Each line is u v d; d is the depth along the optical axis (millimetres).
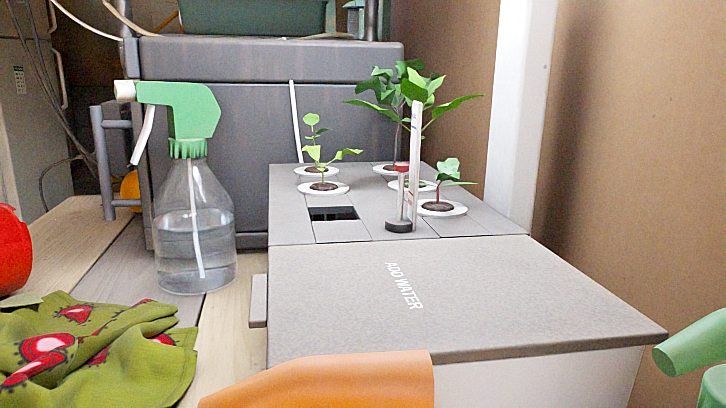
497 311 224
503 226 342
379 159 594
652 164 296
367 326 209
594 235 352
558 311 225
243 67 538
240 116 551
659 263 293
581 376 211
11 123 2463
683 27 271
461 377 199
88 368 373
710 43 254
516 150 353
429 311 223
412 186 323
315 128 570
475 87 549
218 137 553
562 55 384
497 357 197
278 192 418
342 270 264
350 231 326
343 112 570
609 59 331
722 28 247
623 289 325
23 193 2557
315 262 274
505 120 361
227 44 528
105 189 557
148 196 560
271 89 549
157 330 414
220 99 543
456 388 201
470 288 246
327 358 117
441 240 312
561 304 231
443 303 230
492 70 506
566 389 212
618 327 212
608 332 208
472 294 240
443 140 658
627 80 315
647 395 307
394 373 113
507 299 235
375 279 254
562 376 209
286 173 488
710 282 259
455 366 197
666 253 288
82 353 368
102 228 685
